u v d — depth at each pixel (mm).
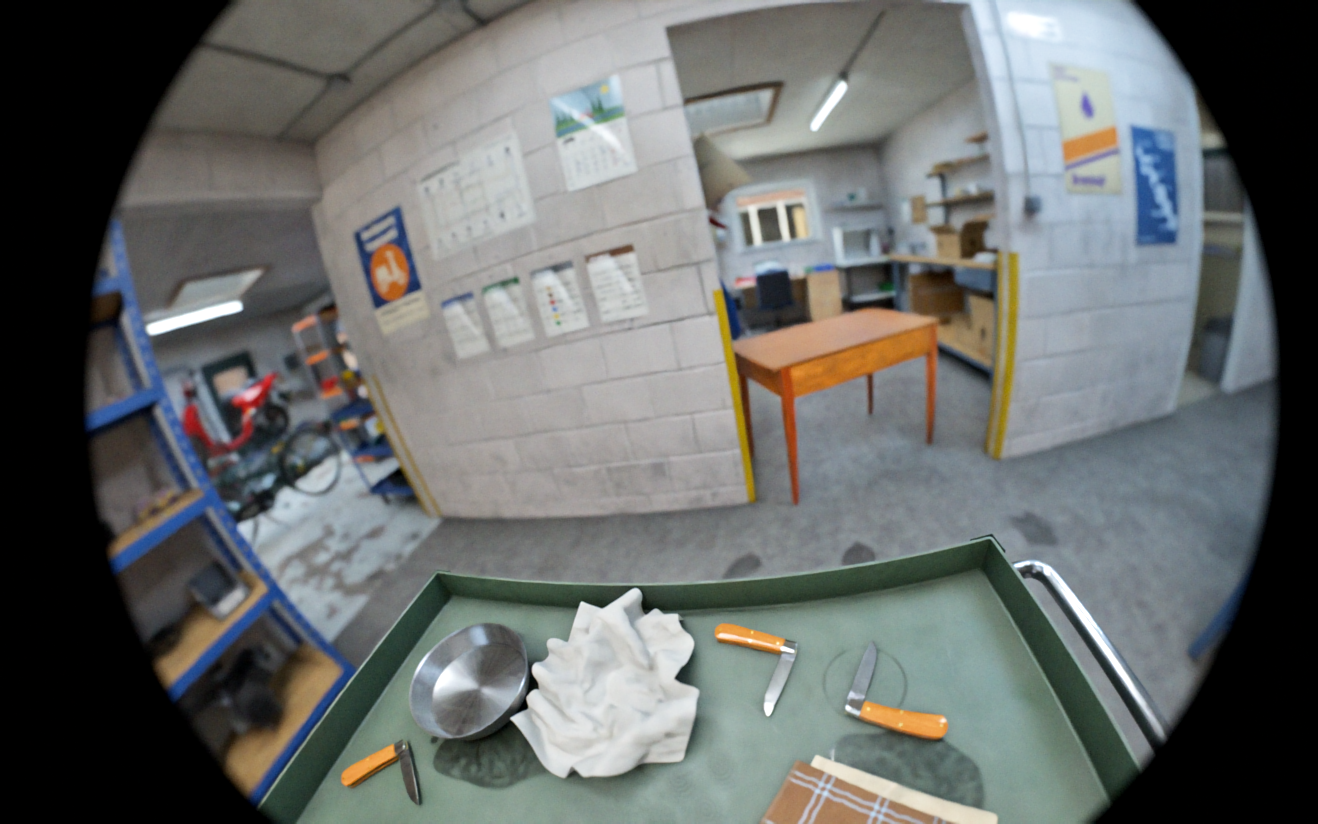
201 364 3192
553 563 1622
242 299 2929
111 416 375
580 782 220
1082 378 1313
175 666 396
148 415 619
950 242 2432
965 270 2228
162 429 670
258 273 2538
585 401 1685
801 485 1820
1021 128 980
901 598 336
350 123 1271
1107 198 992
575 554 1663
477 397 1758
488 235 1441
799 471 1938
